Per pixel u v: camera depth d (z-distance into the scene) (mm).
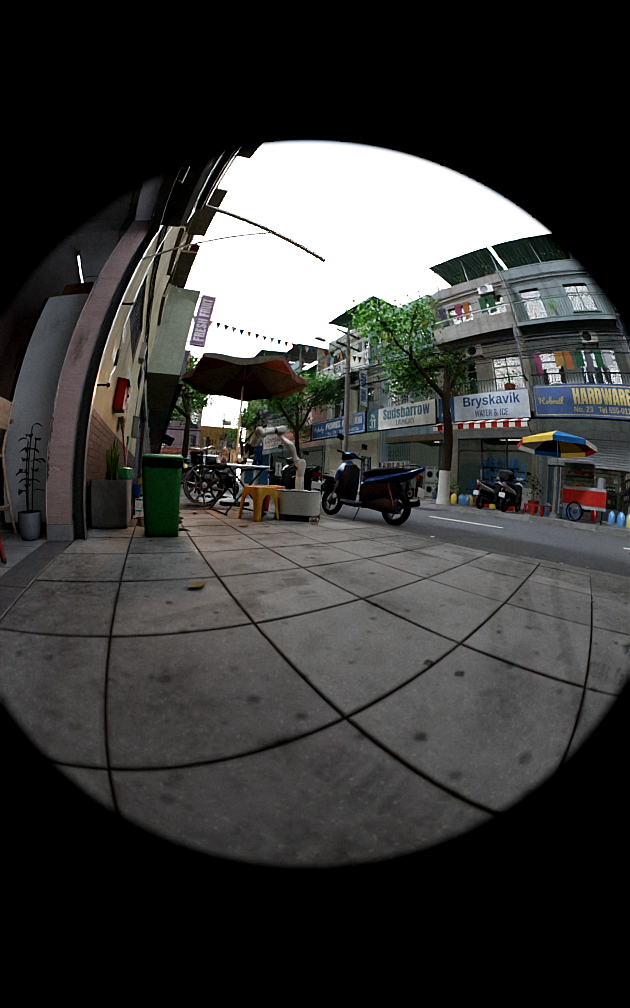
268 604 831
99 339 1145
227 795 183
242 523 2417
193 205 968
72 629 454
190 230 3211
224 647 564
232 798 179
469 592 939
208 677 444
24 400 1072
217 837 105
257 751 281
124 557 1099
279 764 255
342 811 168
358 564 1341
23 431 1118
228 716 346
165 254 2255
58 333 1111
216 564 1196
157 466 1537
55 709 203
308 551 1562
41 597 530
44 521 1306
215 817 139
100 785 115
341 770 246
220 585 951
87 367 1112
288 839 119
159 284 3019
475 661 488
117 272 1016
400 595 938
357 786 212
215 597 840
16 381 980
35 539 1034
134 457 5971
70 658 352
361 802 182
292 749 288
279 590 957
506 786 131
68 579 717
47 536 1089
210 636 603
